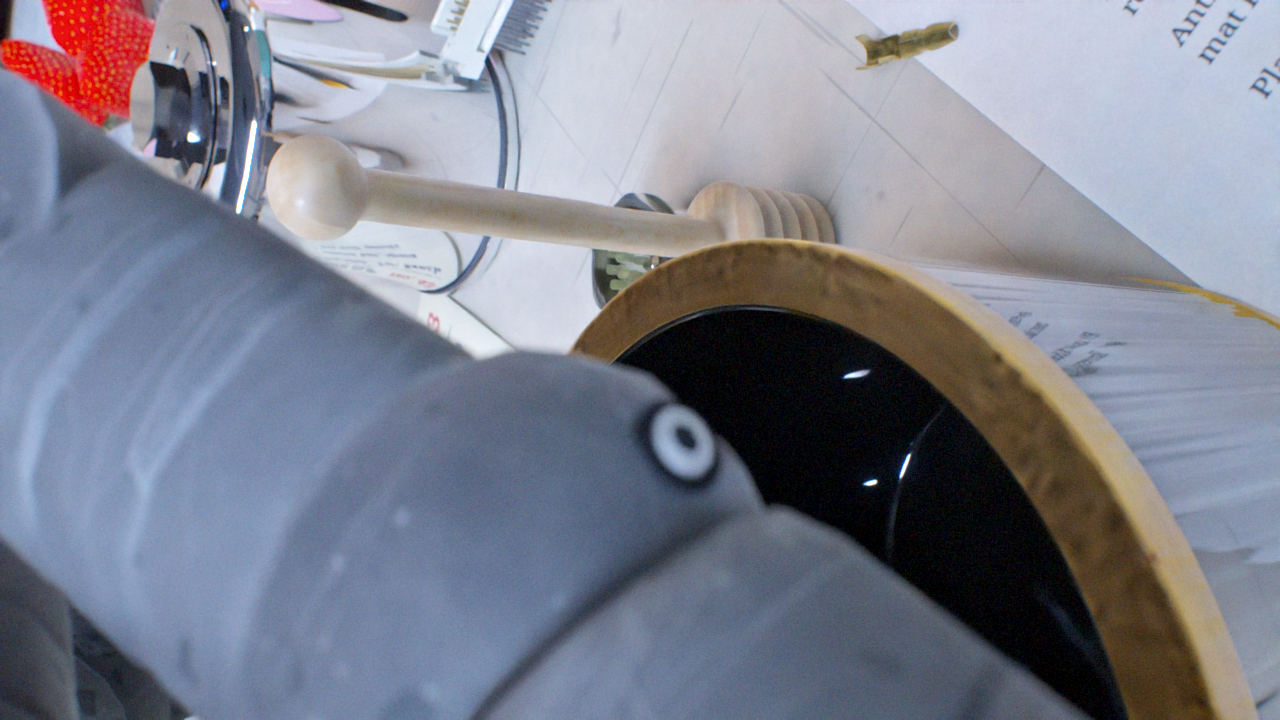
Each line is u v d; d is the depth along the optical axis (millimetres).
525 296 272
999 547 164
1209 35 150
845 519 171
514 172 271
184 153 240
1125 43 158
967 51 176
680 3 227
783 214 188
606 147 247
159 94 233
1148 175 155
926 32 177
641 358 111
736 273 97
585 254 253
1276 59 144
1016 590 162
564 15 258
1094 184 161
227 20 227
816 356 133
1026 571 161
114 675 92
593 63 250
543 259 266
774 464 152
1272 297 144
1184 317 117
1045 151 166
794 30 204
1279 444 99
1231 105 148
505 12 252
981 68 174
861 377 149
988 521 165
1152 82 155
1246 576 79
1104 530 72
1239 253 147
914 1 184
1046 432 75
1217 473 85
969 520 168
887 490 177
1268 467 94
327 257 252
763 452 148
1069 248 164
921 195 183
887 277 85
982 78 174
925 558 174
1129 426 80
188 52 239
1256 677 74
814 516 164
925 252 183
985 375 78
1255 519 85
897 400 164
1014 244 171
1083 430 74
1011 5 171
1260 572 81
